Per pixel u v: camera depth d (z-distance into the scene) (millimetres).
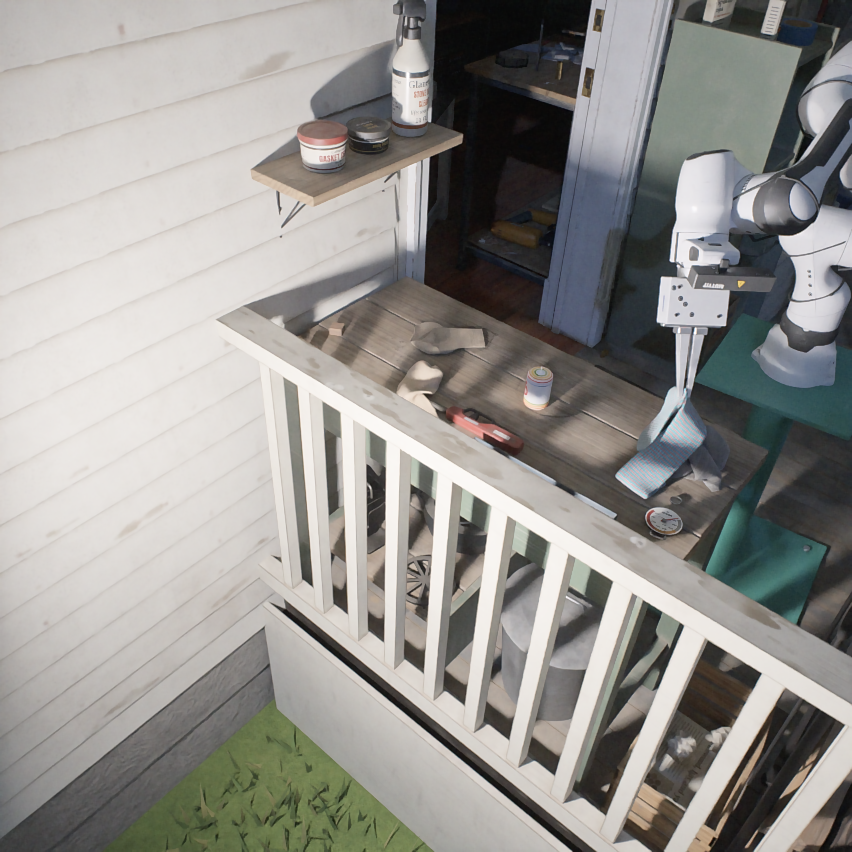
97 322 1392
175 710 2141
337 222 1740
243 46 1362
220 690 2268
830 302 1708
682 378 1384
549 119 4981
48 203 1221
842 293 1709
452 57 4649
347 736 2260
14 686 1622
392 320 1835
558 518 1230
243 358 1707
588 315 3079
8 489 1404
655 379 3014
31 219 1220
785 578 2302
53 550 1547
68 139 1208
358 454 1548
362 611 1871
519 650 1816
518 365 1725
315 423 1597
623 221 2843
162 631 1917
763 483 2069
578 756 1531
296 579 2030
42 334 1314
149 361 1516
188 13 1256
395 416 1395
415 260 1991
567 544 1223
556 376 1701
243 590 2104
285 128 1505
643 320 3032
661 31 2437
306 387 1497
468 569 2019
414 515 2149
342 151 1481
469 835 2031
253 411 1803
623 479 1455
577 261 2992
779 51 2296
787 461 2700
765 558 2355
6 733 1664
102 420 1487
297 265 1698
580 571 1435
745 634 1084
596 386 1680
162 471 1667
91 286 1347
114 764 2041
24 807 1819
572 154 2791
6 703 1635
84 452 1494
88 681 1796
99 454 1521
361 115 1650
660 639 1909
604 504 1424
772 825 1396
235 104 1404
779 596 2253
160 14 1223
